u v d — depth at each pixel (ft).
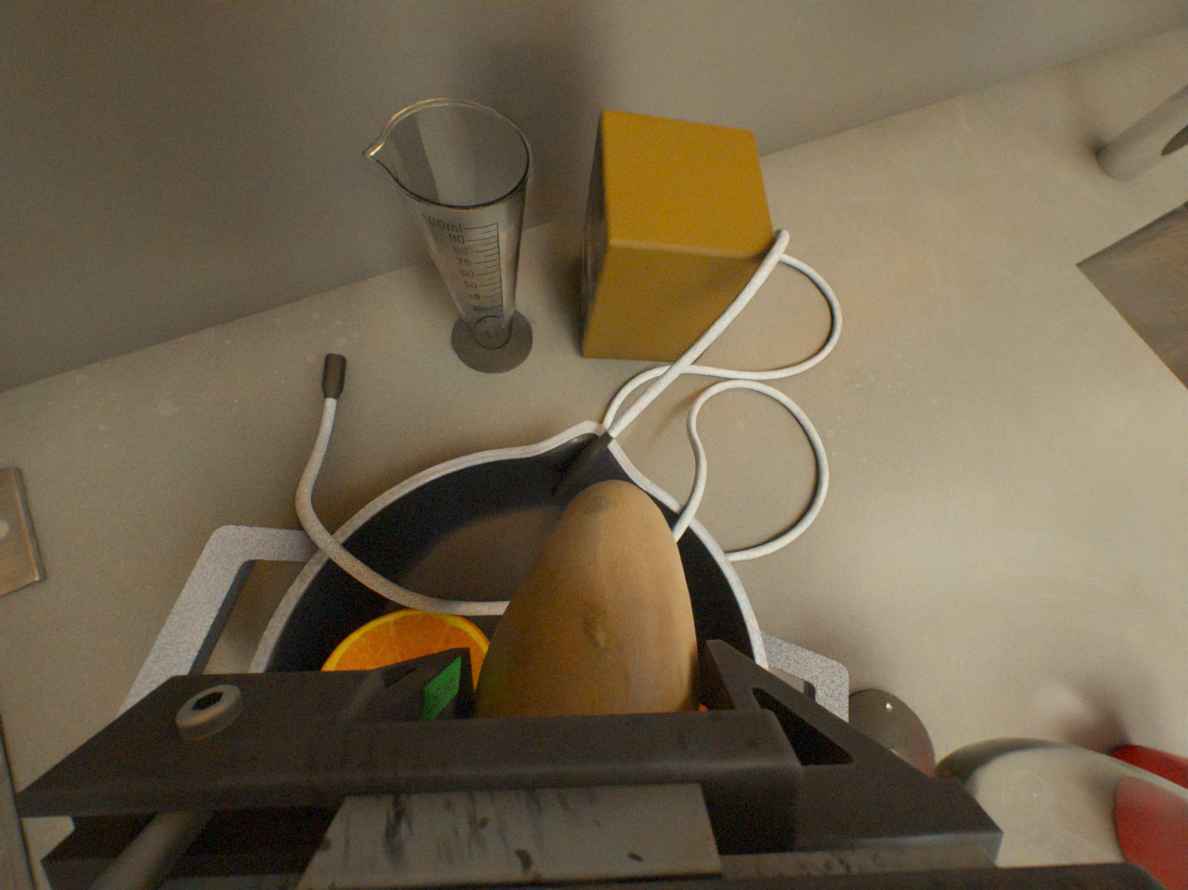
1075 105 1.470
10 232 0.504
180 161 0.524
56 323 0.619
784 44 0.830
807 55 0.886
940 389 0.984
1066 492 0.953
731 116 0.933
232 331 0.758
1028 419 1.000
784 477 0.849
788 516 0.825
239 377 0.736
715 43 0.752
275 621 0.483
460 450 0.760
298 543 0.516
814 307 0.998
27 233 0.512
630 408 0.581
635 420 0.834
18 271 0.541
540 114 0.706
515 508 0.713
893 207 1.152
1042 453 0.976
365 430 0.744
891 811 0.205
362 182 0.659
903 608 0.806
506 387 0.811
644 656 0.279
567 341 0.863
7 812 0.520
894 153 1.224
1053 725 0.784
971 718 0.764
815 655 0.560
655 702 0.272
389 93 0.571
